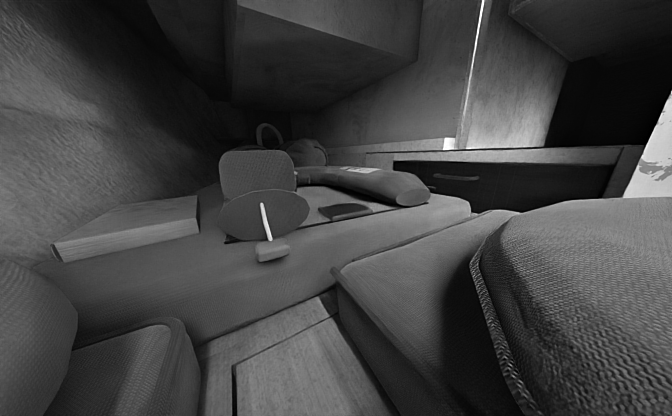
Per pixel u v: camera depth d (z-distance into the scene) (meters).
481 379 0.080
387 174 0.321
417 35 0.518
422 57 0.526
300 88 0.731
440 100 0.504
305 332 0.180
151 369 0.090
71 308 0.073
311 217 0.268
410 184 0.298
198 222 0.250
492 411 0.072
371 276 0.147
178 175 0.671
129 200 0.409
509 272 0.078
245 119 1.842
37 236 0.242
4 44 0.338
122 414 0.073
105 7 0.658
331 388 0.136
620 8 0.401
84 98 0.462
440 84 0.497
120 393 0.078
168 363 0.094
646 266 0.056
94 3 0.612
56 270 0.165
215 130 1.508
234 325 0.172
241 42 0.425
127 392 0.079
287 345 0.168
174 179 0.631
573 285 0.057
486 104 0.485
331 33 0.406
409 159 0.568
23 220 0.240
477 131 0.496
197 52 0.715
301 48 0.457
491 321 0.068
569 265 0.065
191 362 0.115
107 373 0.085
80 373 0.086
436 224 0.299
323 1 0.383
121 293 0.136
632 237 0.073
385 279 0.143
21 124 0.304
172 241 0.215
